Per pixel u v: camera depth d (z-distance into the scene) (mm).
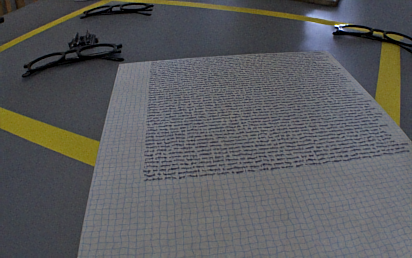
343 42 483
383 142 285
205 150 289
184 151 289
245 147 290
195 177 262
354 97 350
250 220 225
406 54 448
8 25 657
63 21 631
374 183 244
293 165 268
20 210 236
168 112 340
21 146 303
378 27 544
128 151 291
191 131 312
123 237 217
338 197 236
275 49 462
